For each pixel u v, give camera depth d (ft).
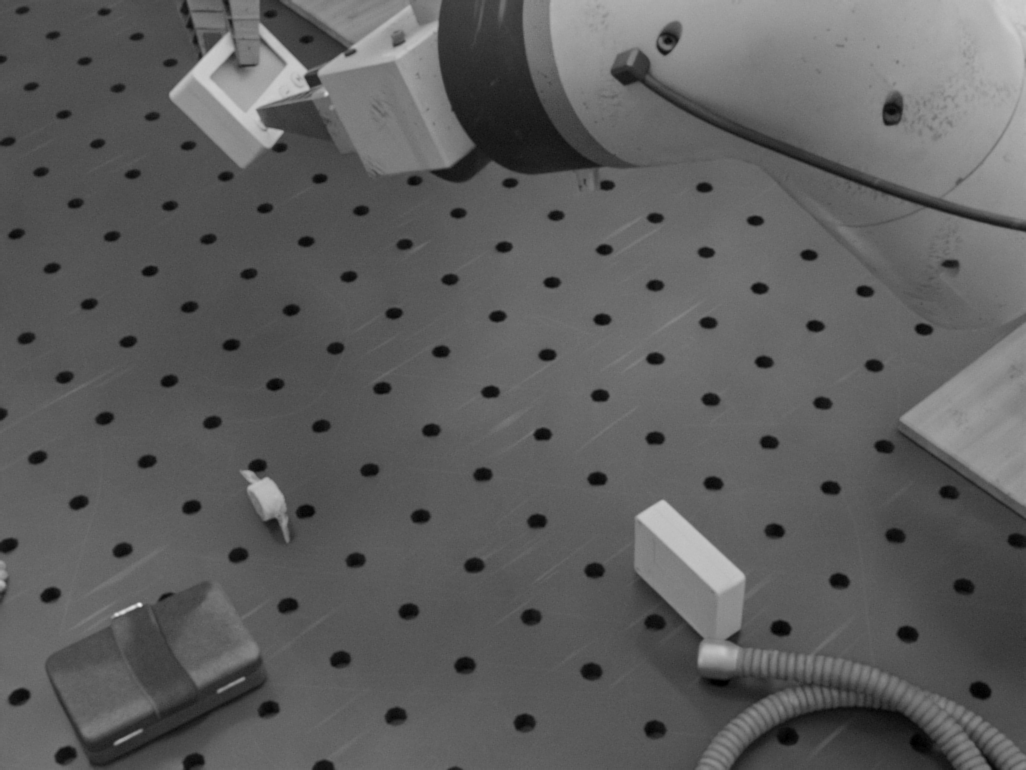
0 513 3.463
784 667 3.032
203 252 4.001
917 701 2.961
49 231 4.076
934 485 3.420
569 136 2.135
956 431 3.464
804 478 3.446
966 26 1.938
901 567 3.280
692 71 1.934
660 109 2.004
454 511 3.421
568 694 3.108
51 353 3.783
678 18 1.918
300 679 3.153
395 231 4.027
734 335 3.740
